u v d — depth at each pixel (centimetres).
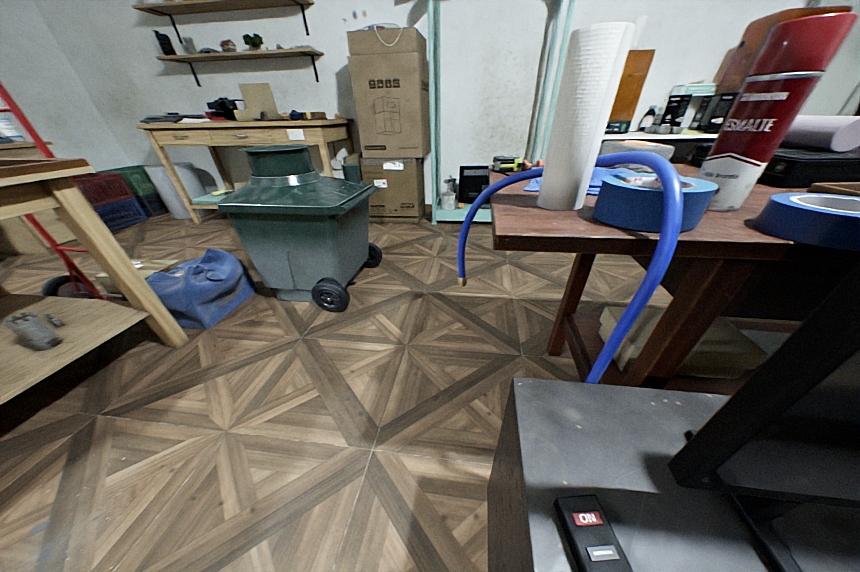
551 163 42.2
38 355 93.5
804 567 26.8
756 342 88.8
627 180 40.6
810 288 40.6
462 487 77.1
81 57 255.9
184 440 90.1
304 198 118.7
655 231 35.7
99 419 97.1
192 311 130.5
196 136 225.4
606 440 37.5
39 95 244.3
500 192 55.7
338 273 139.3
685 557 27.6
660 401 42.3
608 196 37.8
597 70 34.3
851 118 52.5
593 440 37.5
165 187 272.0
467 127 248.5
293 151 122.0
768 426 20.5
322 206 115.4
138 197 285.2
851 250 32.3
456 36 214.4
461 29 211.7
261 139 220.2
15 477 81.7
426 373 111.2
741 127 37.6
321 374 111.9
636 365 56.5
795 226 32.6
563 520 29.3
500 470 52.6
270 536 69.0
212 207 260.9
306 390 105.5
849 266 38.2
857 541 28.3
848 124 52.3
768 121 35.9
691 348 48.3
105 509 74.5
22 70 234.4
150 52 246.6
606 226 38.3
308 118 224.7
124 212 270.7
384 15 212.8
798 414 19.4
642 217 35.5
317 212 117.1
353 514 72.4
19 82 233.3
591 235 35.7
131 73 258.2
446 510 72.7
